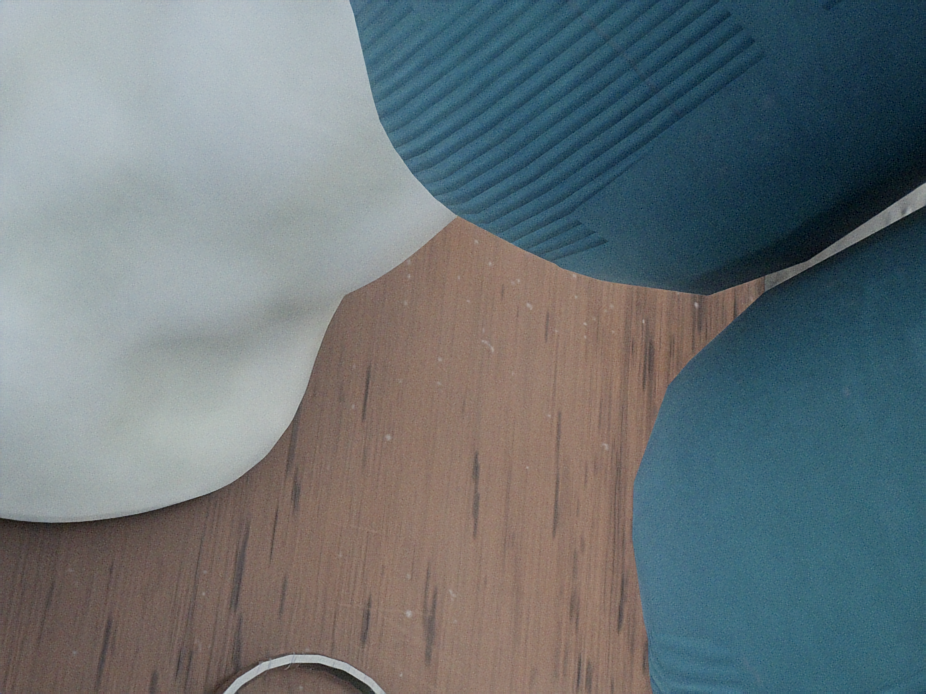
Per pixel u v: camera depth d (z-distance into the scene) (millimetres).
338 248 122
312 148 107
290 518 179
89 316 134
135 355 140
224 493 176
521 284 206
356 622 179
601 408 206
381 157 109
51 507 157
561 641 192
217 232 120
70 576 165
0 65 121
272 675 172
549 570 194
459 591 187
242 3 98
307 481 182
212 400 153
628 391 209
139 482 158
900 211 240
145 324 134
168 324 134
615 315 212
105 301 132
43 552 165
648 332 214
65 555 166
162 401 150
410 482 189
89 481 155
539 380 203
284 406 162
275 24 98
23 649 160
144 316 133
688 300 219
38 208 126
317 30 97
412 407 192
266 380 154
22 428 145
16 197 127
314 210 116
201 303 130
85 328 136
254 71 102
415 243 125
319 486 183
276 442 182
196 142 110
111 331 136
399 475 188
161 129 112
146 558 170
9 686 159
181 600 170
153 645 167
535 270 208
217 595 172
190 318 133
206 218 119
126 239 125
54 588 164
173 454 157
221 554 174
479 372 198
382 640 180
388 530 185
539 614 191
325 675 175
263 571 176
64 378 141
